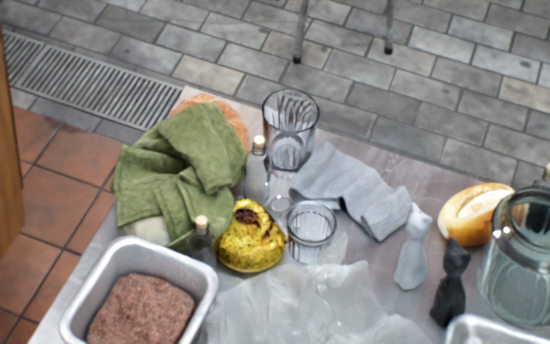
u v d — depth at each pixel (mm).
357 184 1508
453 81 3050
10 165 2422
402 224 1479
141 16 3174
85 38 3087
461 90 3029
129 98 2915
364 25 3208
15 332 2356
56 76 2961
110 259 1326
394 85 3024
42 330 1322
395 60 3103
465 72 3082
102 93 2923
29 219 2589
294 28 3177
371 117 2921
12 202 2480
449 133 2896
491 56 3140
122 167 1475
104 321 1293
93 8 3188
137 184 1447
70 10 3175
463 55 3138
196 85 2975
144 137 1521
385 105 2960
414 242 1364
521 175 2799
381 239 1456
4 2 3182
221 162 1443
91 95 2931
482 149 2858
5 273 2469
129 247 1343
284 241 1416
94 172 2712
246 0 3260
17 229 2542
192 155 1434
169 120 1480
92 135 2806
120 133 2819
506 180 2782
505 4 3329
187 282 1333
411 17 3251
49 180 2683
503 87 3045
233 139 1500
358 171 1545
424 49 3147
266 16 3210
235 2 3250
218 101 1561
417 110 2958
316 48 3118
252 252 1387
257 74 3022
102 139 2798
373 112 2941
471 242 1439
